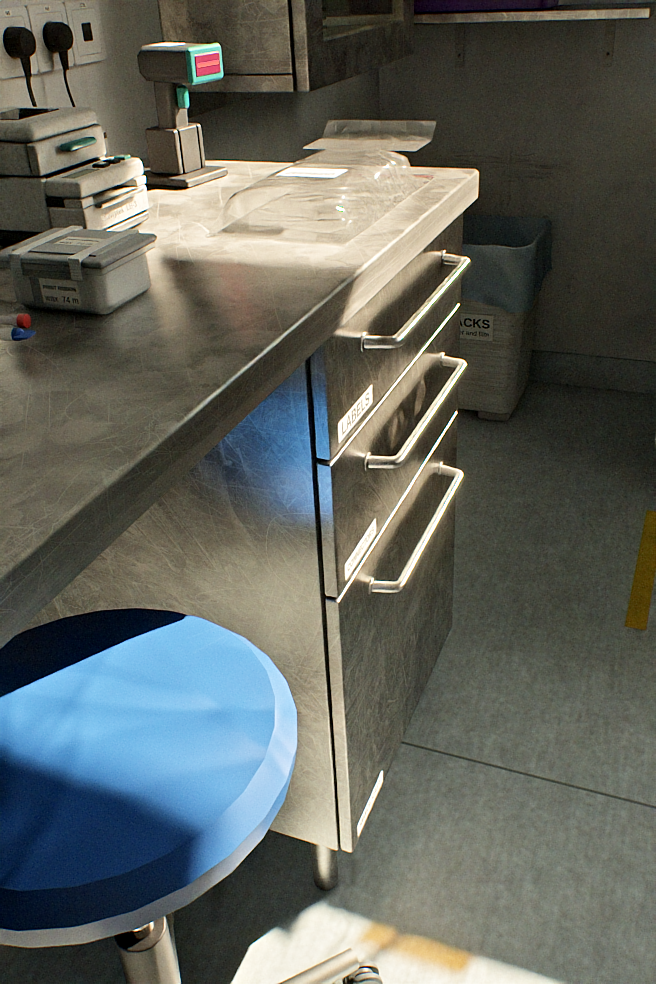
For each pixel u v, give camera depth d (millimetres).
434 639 1466
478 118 2474
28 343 712
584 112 2370
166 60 1112
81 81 1369
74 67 1349
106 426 577
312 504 928
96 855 636
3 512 491
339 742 1095
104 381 640
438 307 1179
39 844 644
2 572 445
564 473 2290
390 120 2564
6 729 740
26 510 492
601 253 2529
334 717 1077
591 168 2430
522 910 1258
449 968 1191
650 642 1725
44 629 858
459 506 2177
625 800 1411
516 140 2466
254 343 690
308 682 1061
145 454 547
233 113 1805
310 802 1172
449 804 1419
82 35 1337
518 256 2264
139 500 546
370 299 929
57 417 592
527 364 2607
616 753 1493
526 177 2503
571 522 2095
